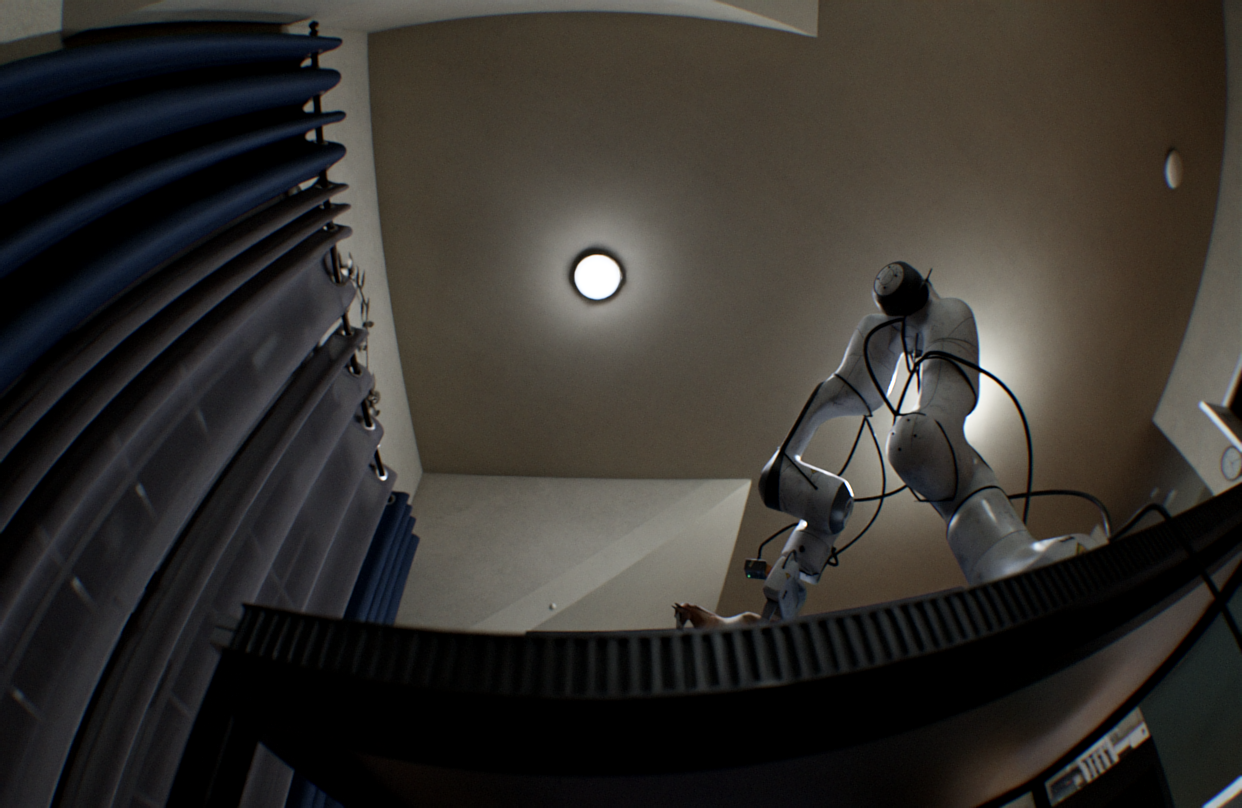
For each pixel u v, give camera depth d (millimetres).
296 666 269
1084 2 1232
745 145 1998
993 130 1802
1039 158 1825
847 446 2833
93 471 562
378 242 2198
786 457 932
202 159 770
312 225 1313
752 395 2660
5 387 398
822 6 1624
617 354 2549
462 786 426
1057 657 254
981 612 272
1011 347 2441
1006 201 1988
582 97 1912
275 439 1222
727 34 1740
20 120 348
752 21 1626
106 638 551
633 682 270
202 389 987
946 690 265
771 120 1929
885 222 2132
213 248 931
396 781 441
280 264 1243
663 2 1446
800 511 889
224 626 318
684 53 1797
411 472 2774
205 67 818
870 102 1835
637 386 2642
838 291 2336
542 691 267
